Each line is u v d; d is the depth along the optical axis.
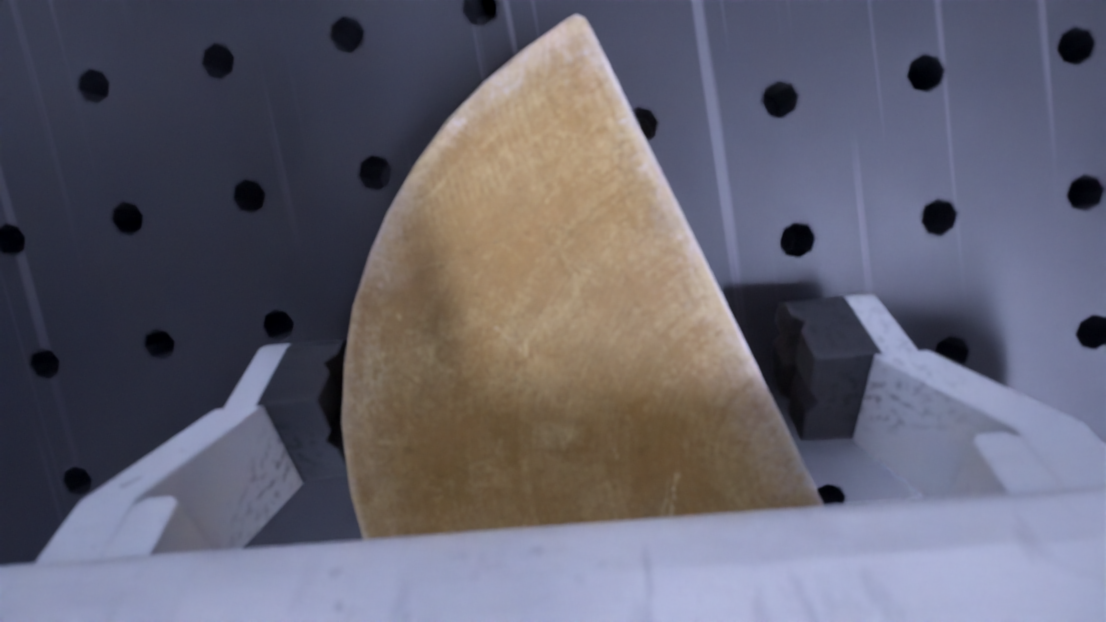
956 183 0.111
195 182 0.119
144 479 0.082
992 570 0.053
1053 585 0.051
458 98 0.114
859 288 0.114
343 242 0.119
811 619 0.051
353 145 0.116
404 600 0.056
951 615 0.050
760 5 0.109
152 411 0.126
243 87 0.116
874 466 0.118
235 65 0.115
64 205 0.121
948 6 0.107
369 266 0.092
